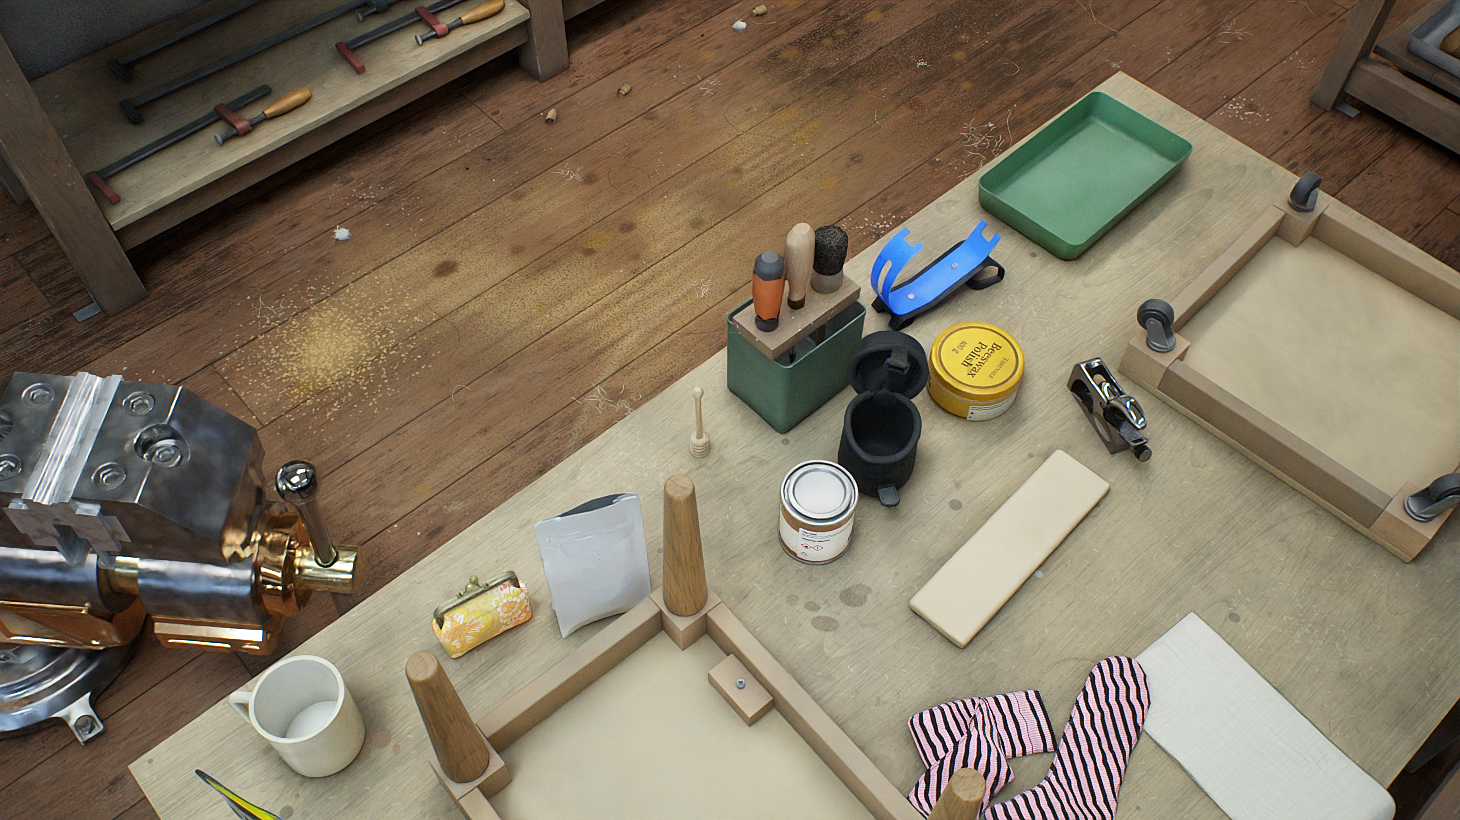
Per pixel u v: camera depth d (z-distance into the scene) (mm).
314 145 2383
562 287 2330
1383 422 1376
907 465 1288
